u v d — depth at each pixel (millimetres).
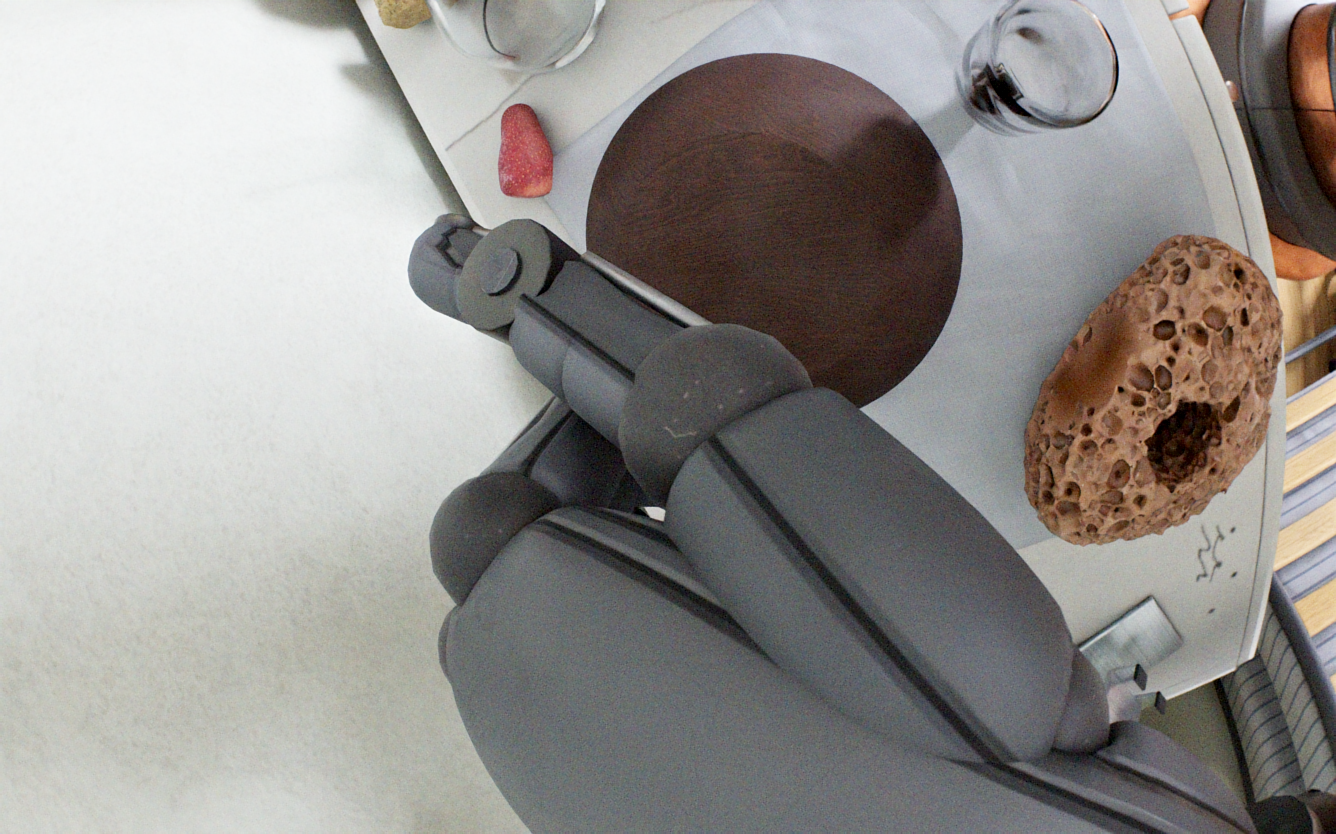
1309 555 263
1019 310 210
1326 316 534
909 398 247
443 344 268
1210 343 123
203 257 166
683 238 201
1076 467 169
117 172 132
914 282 189
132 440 128
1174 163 150
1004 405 230
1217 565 205
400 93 291
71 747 72
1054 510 183
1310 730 153
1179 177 152
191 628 127
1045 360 213
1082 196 178
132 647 106
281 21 217
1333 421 321
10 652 66
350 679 169
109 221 129
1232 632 211
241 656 138
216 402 160
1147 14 126
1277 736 229
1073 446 169
